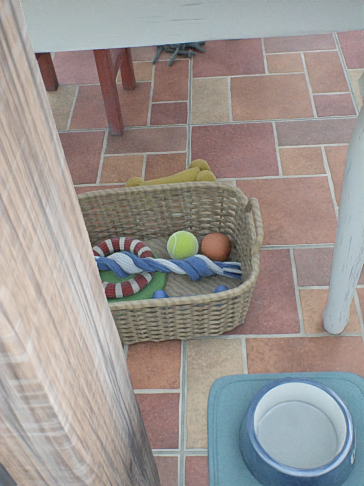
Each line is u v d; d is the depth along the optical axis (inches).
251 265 41.69
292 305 44.73
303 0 23.95
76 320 12.16
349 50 68.19
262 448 34.68
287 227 50.21
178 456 37.64
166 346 43.23
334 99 62.01
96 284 14.17
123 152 59.02
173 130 60.77
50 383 10.27
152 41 25.55
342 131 58.30
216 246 46.13
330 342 42.28
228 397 39.98
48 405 10.37
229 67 67.93
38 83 10.11
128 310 39.62
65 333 11.30
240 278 46.47
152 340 43.35
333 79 64.51
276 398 38.24
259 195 53.16
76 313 12.18
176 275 47.39
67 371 11.35
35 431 11.17
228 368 41.56
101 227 52.13
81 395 12.37
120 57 60.62
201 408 39.69
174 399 40.31
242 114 61.61
